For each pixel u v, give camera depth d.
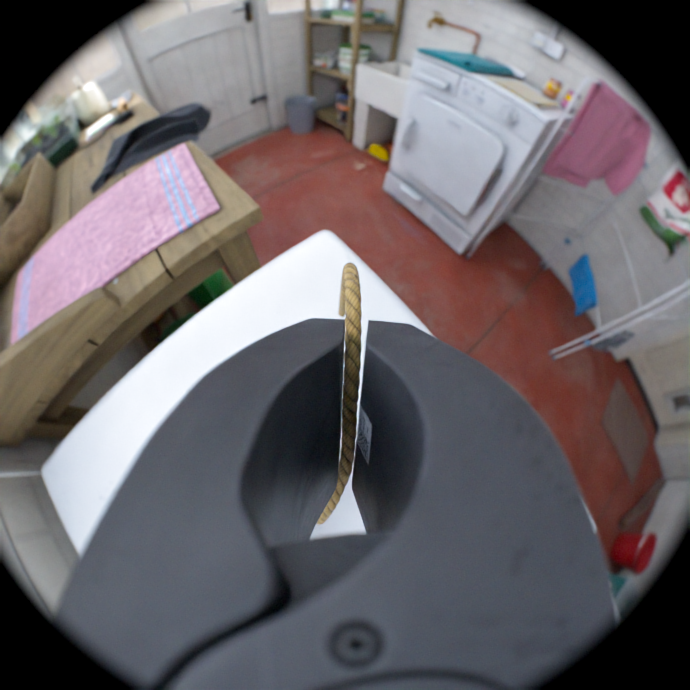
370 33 0.932
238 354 0.056
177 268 0.250
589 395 1.073
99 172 0.308
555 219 1.071
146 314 0.301
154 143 0.312
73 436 0.194
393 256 1.256
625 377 1.107
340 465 0.108
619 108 0.275
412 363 0.054
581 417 1.039
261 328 0.233
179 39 0.616
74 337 0.196
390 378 0.054
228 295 0.243
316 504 0.085
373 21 0.740
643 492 0.868
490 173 0.781
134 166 0.302
